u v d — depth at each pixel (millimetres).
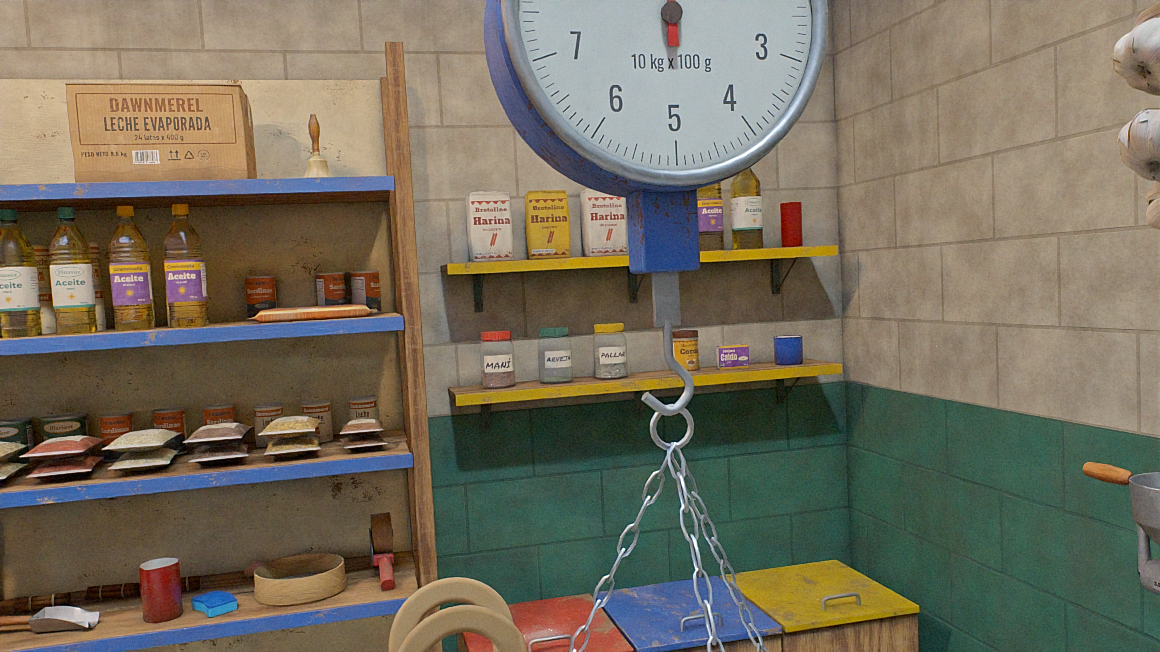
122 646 1999
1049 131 1964
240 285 2391
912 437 2527
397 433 2423
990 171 2150
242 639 2439
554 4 485
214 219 2368
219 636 2046
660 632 2263
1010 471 2154
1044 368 2025
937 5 2298
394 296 2487
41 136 2263
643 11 496
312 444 2129
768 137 511
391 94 2079
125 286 2005
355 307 2108
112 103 1989
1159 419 1744
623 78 496
